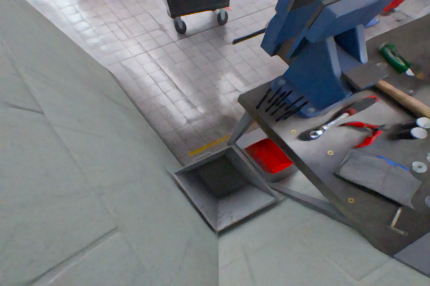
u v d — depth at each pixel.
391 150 0.315
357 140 0.318
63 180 0.238
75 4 1.501
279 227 0.525
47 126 0.288
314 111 0.308
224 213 0.777
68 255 0.177
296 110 0.271
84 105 0.475
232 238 0.596
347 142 0.316
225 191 1.146
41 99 0.328
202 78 1.355
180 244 0.384
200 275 0.364
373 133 0.312
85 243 0.201
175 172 0.684
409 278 0.239
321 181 0.300
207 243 0.525
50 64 0.475
